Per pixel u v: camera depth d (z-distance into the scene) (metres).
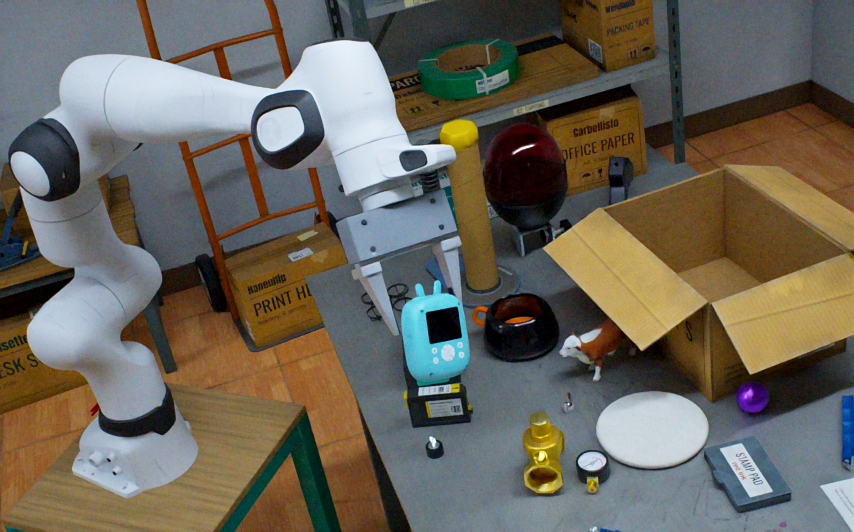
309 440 2.031
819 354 1.574
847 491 1.371
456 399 1.571
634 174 3.534
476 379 1.674
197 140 3.442
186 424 1.997
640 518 1.390
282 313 3.290
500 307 1.742
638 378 1.616
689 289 1.485
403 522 2.259
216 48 3.064
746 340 1.437
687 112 3.930
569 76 3.269
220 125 1.440
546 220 1.871
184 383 3.231
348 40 1.251
